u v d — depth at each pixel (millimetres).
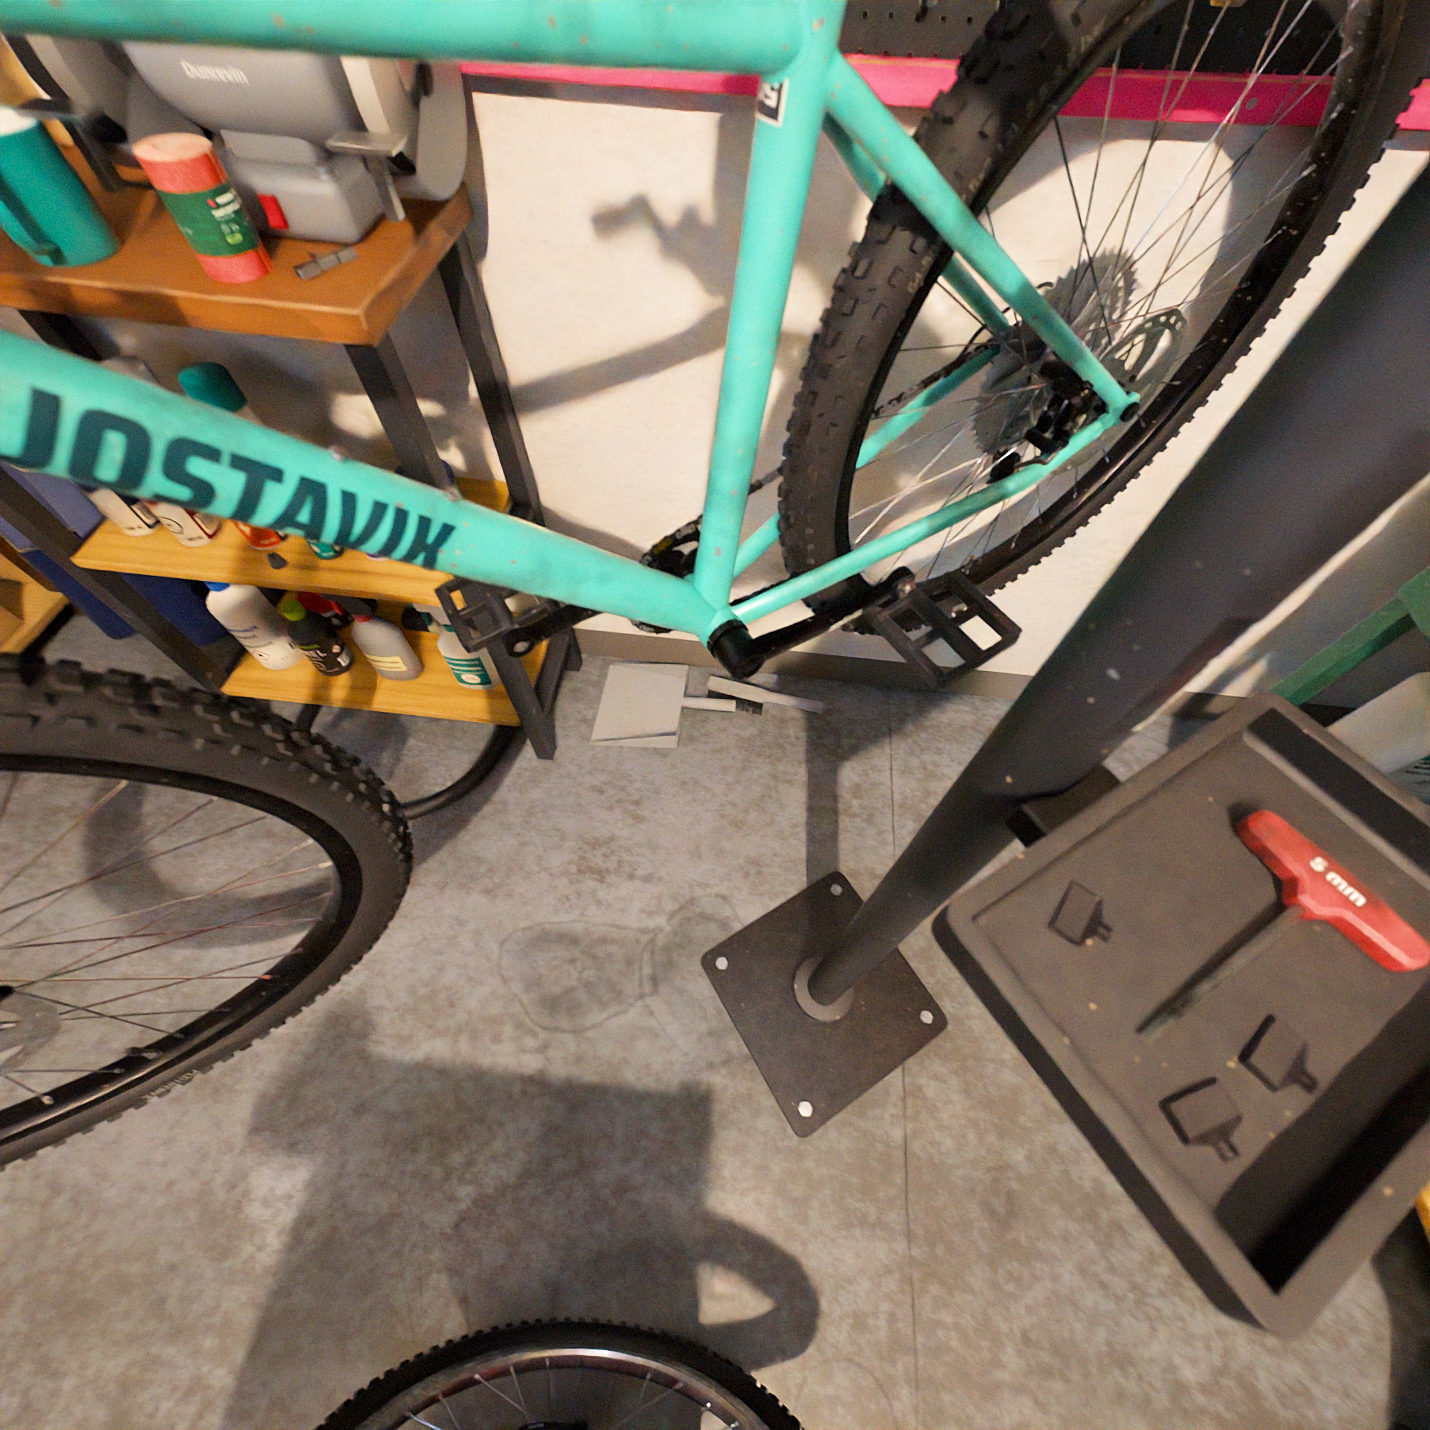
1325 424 203
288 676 1343
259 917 1235
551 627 631
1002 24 366
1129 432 850
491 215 825
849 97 327
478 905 1256
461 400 1048
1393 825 378
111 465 276
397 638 1250
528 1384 907
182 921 1228
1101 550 1155
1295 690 1144
